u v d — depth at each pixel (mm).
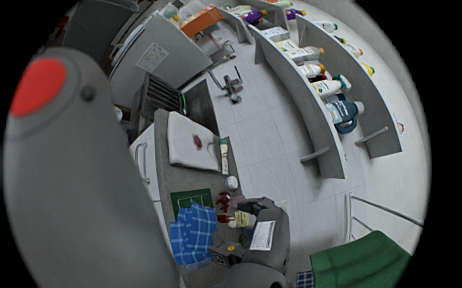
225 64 717
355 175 326
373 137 220
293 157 503
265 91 575
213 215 375
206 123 746
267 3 281
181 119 368
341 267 115
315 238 406
